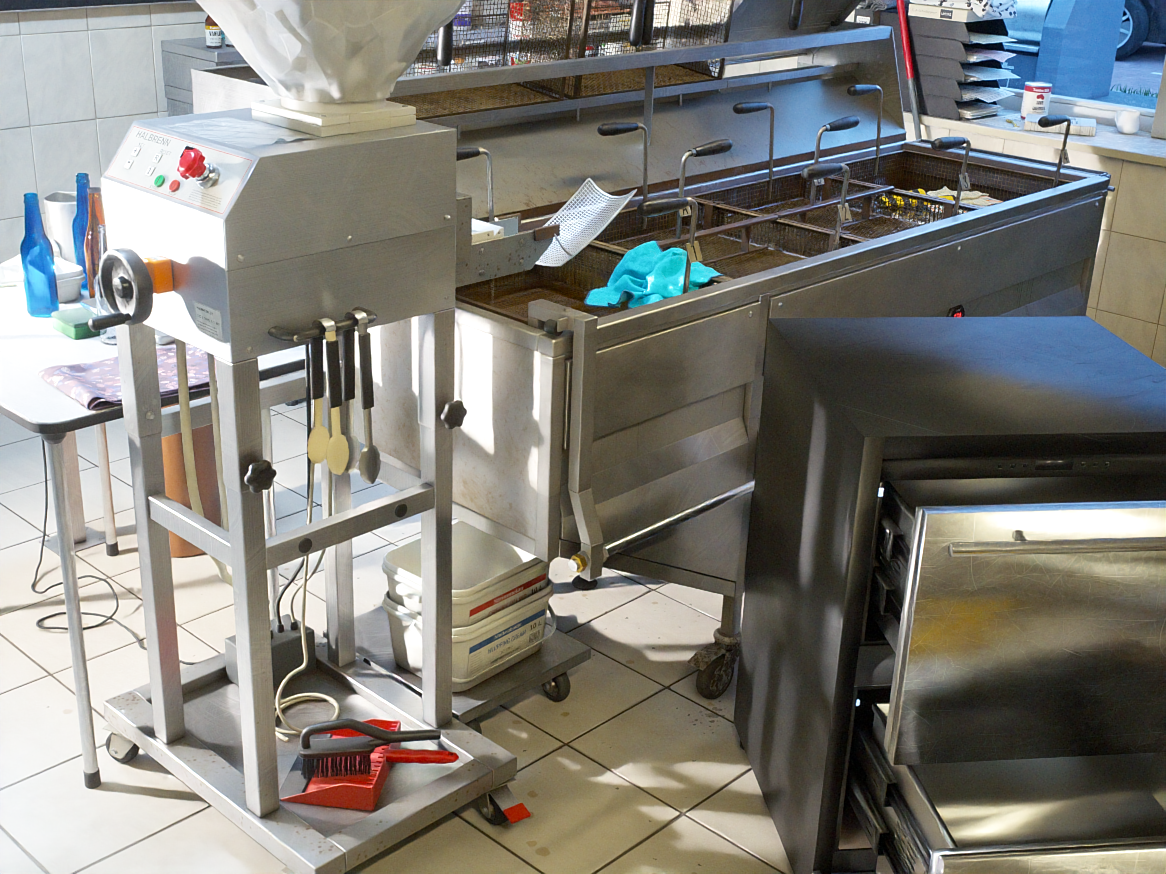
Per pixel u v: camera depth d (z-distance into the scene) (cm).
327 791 242.5
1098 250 454.0
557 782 269.6
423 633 256.8
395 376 260.2
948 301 318.0
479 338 241.2
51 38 409.9
